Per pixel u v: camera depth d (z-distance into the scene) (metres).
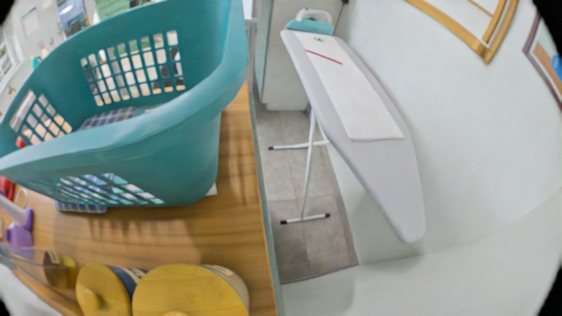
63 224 0.242
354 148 0.473
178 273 0.134
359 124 0.517
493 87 0.243
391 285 0.367
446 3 0.283
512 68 0.148
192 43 0.346
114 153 0.083
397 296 0.274
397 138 0.517
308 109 1.742
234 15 0.181
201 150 0.181
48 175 0.115
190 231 0.307
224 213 0.333
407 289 0.286
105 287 0.132
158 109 0.093
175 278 0.131
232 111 0.459
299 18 0.818
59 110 0.274
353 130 0.501
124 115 0.406
